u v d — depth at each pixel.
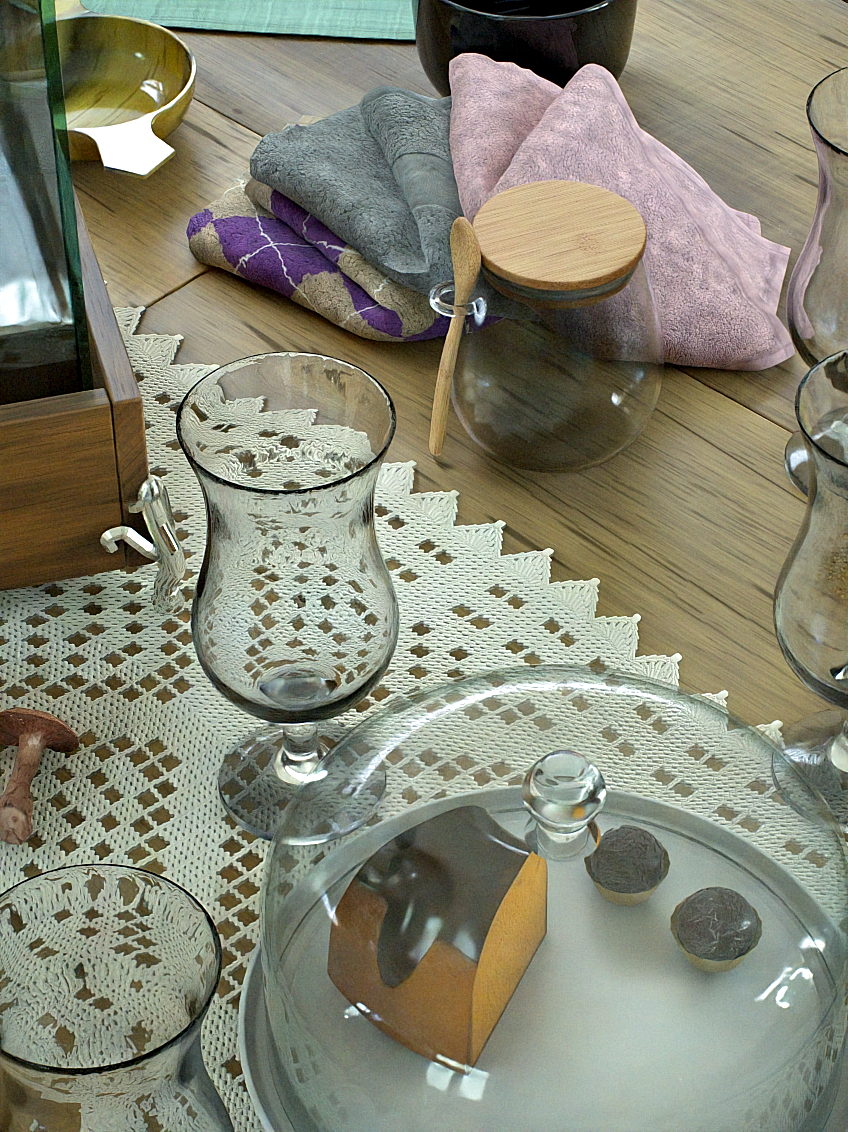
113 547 1.242
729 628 1.271
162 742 1.219
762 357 1.394
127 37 1.571
